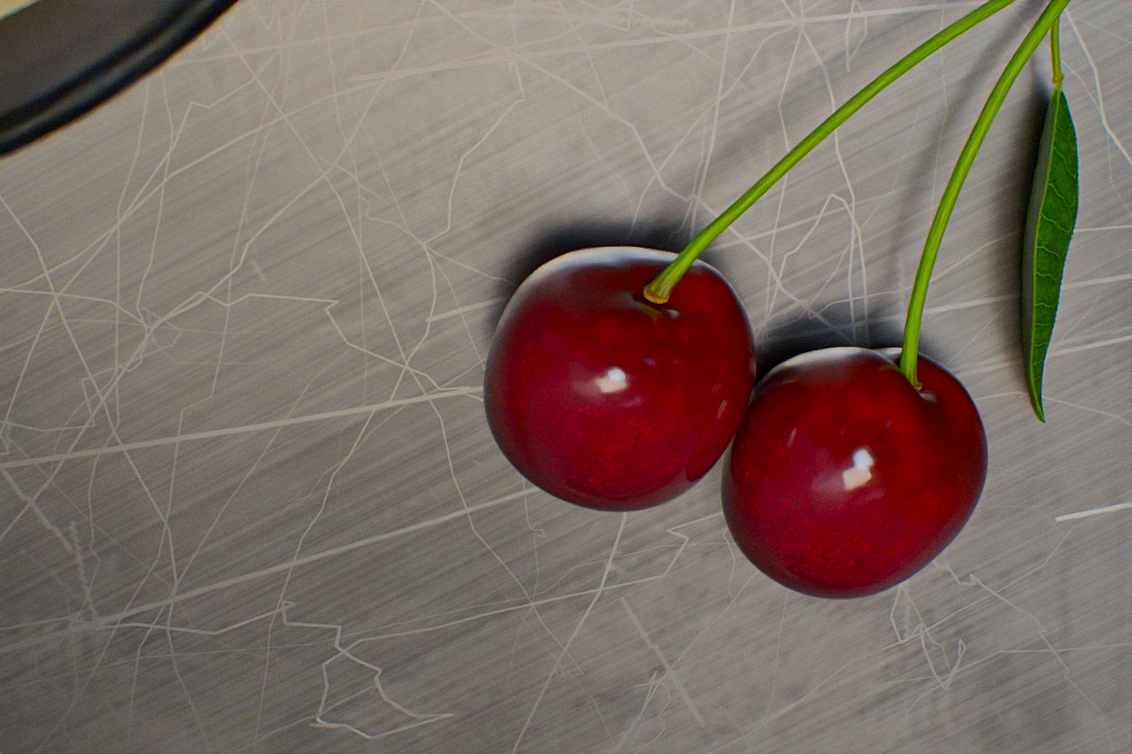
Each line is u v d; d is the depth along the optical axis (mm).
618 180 238
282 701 262
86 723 261
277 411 245
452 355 245
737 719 270
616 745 270
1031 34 228
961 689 272
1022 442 257
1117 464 260
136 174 232
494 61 230
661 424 222
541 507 254
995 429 256
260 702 262
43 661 257
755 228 242
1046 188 229
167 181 232
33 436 244
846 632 266
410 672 262
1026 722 275
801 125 237
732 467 236
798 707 270
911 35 234
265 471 249
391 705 264
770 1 231
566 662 264
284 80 229
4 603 253
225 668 259
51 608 253
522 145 235
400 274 240
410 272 240
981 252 246
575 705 267
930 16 233
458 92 231
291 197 235
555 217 239
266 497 250
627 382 220
